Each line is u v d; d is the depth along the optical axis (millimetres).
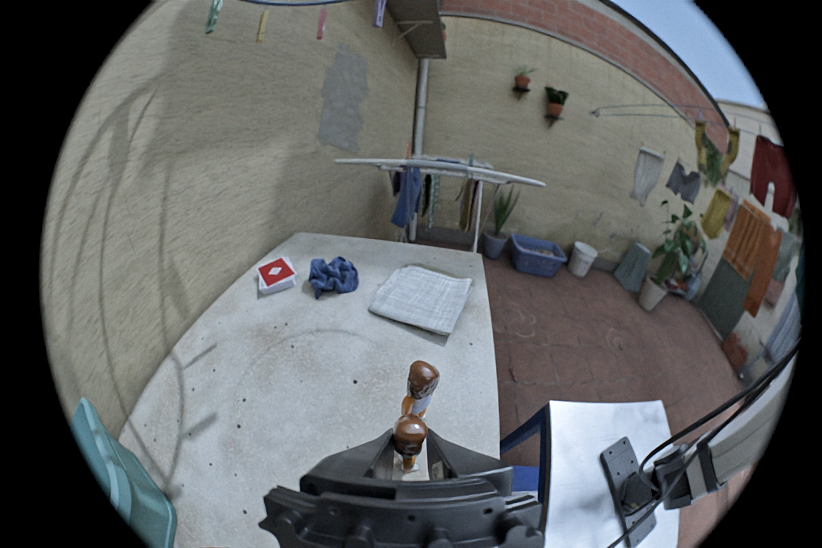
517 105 1494
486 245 2113
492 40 1152
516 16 995
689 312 1564
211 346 213
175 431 97
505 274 1940
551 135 1578
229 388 176
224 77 166
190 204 210
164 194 152
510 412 905
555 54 1083
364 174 941
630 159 1438
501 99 1493
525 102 1460
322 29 199
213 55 114
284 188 455
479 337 292
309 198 574
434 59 1357
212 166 233
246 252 371
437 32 791
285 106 355
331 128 577
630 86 972
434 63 1381
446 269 427
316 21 274
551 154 1682
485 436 179
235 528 51
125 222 91
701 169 363
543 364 1144
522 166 1813
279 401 184
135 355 107
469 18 1037
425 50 1084
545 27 992
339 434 170
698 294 1652
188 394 144
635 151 1366
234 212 317
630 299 1749
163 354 166
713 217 510
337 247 470
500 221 1946
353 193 871
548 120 1504
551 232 2118
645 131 1188
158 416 95
